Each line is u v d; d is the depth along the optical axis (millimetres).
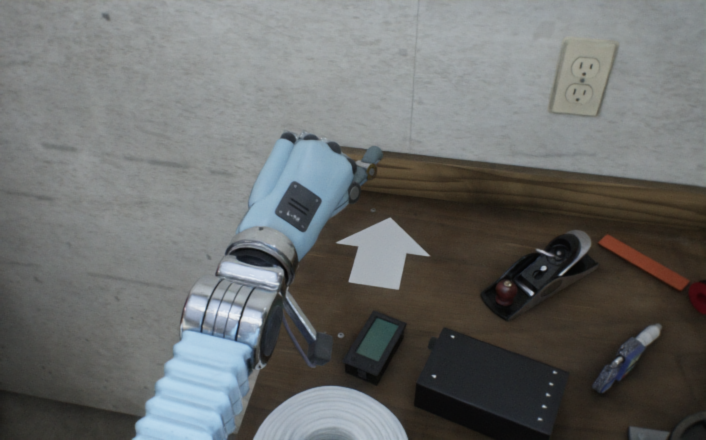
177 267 1317
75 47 1007
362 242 974
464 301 893
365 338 820
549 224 999
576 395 786
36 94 1086
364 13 881
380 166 1019
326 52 931
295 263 592
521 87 910
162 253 1297
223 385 486
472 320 869
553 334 851
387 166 1016
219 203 1173
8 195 1270
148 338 1511
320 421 703
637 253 947
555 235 982
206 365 497
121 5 943
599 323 863
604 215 999
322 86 970
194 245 1262
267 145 1064
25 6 975
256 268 572
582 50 850
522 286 905
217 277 551
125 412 1780
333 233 989
